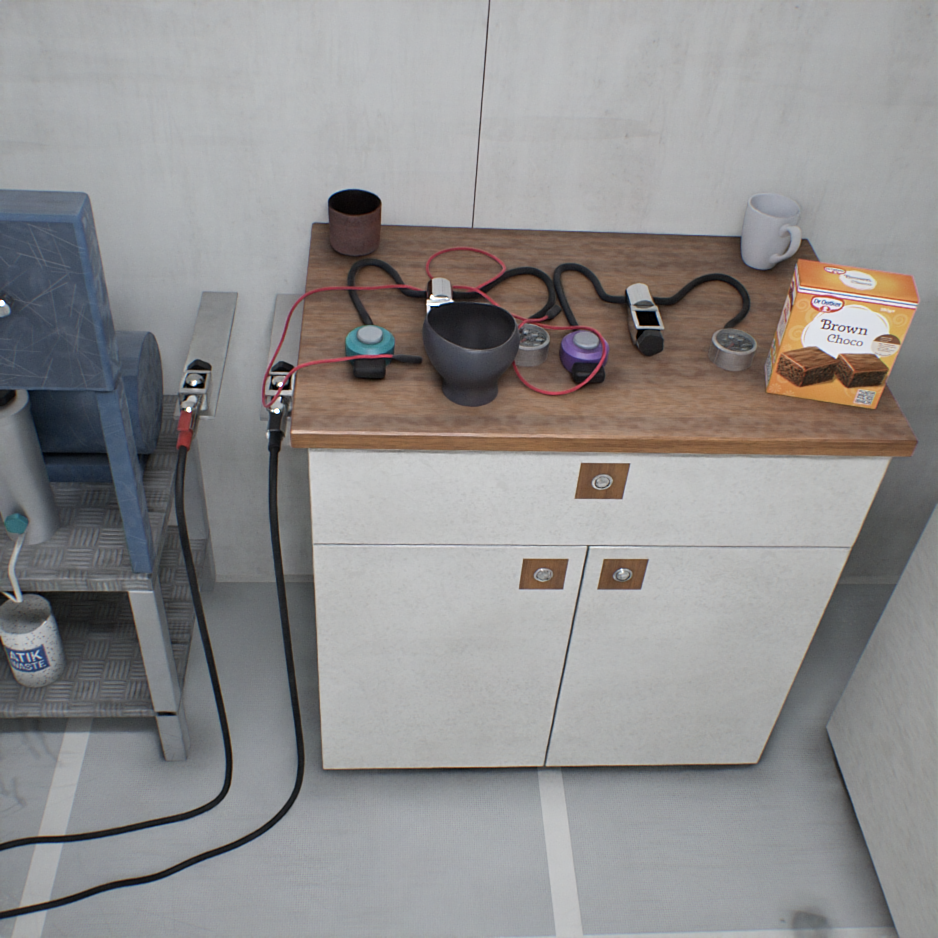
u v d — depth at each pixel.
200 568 2.118
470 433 1.398
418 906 1.811
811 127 1.706
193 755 1.992
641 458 1.457
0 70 1.571
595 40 1.593
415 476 1.455
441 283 1.577
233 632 2.208
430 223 1.781
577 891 1.851
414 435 1.391
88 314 1.320
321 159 1.693
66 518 1.727
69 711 1.860
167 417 1.926
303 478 2.148
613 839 1.927
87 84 1.592
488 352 1.353
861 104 1.685
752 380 1.526
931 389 2.088
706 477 1.488
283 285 1.844
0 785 1.920
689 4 1.565
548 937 1.789
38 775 1.940
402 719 1.832
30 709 1.855
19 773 1.940
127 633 1.989
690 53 1.614
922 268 1.898
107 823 1.881
